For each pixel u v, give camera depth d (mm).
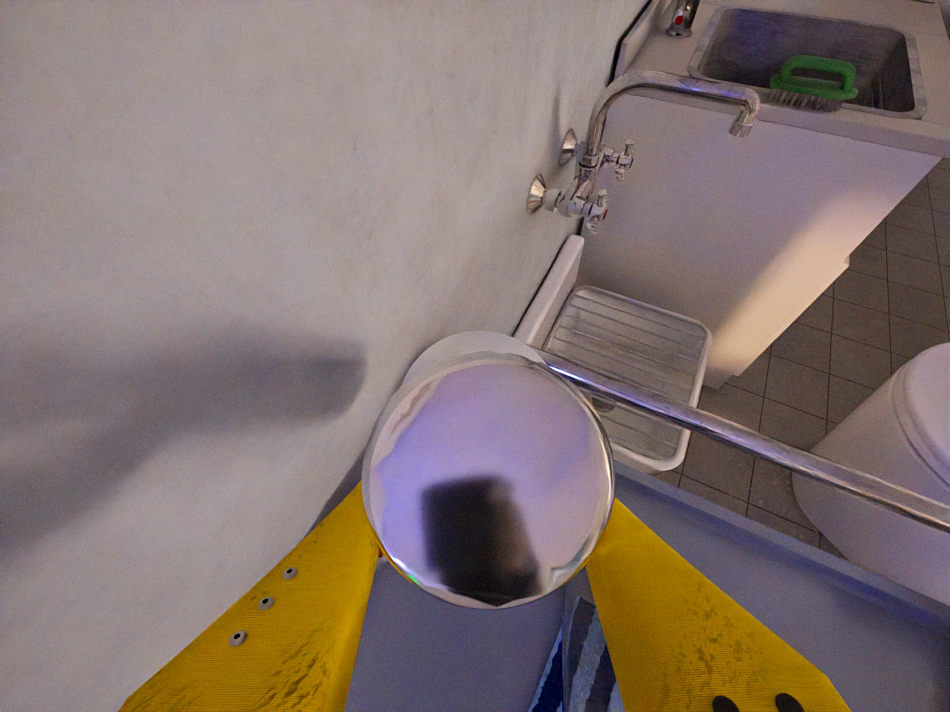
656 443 1069
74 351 168
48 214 146
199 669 76
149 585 248
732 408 1397
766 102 764
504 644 341
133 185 166
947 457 766
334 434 380
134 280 179
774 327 1130
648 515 393
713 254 1044
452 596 63
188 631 296
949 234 1823
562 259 1015
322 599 90
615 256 1191
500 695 323
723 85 500
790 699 72
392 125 295
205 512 268
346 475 432
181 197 184
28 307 150
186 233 192
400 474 63
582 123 785
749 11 1008
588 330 1295
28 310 150
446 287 488
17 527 173
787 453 359
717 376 1385
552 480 64
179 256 193
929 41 888
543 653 337
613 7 688
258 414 280
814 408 1388
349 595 92
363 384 394
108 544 214
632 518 114
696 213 981
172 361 209
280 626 84
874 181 774
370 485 63
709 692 73
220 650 79
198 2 163
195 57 169
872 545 1027
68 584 202
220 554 297
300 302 277
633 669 81
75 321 165
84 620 217
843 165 777
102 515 205
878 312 1599
